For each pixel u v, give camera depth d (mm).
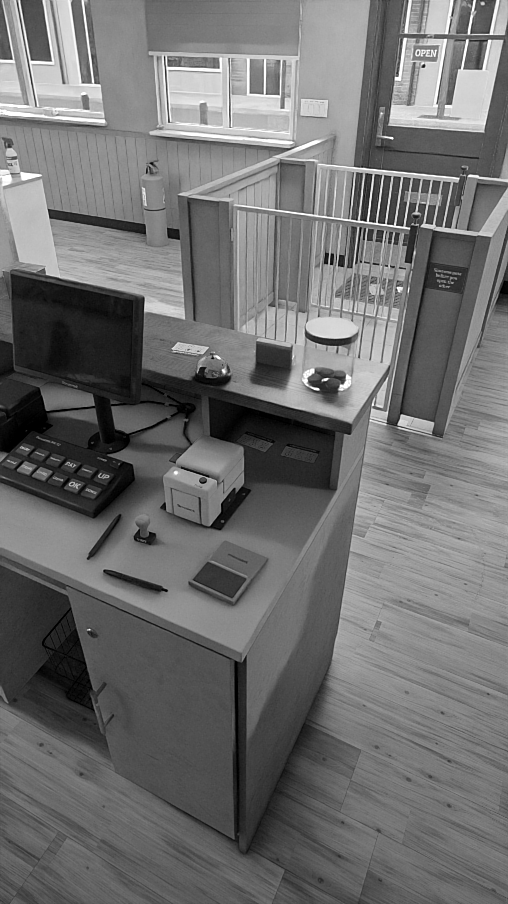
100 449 1454
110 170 5742
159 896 1468
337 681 1947
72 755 1747
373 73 4322
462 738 1795
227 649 1011
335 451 1282
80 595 1149
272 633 1153
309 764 1730
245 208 2932
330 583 1586
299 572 1221
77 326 1236
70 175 5983
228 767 1260
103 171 5784
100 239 5802
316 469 1404
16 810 1625
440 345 2854
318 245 5018
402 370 2993
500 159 4238
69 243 5694
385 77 4422
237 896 1469
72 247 5596
